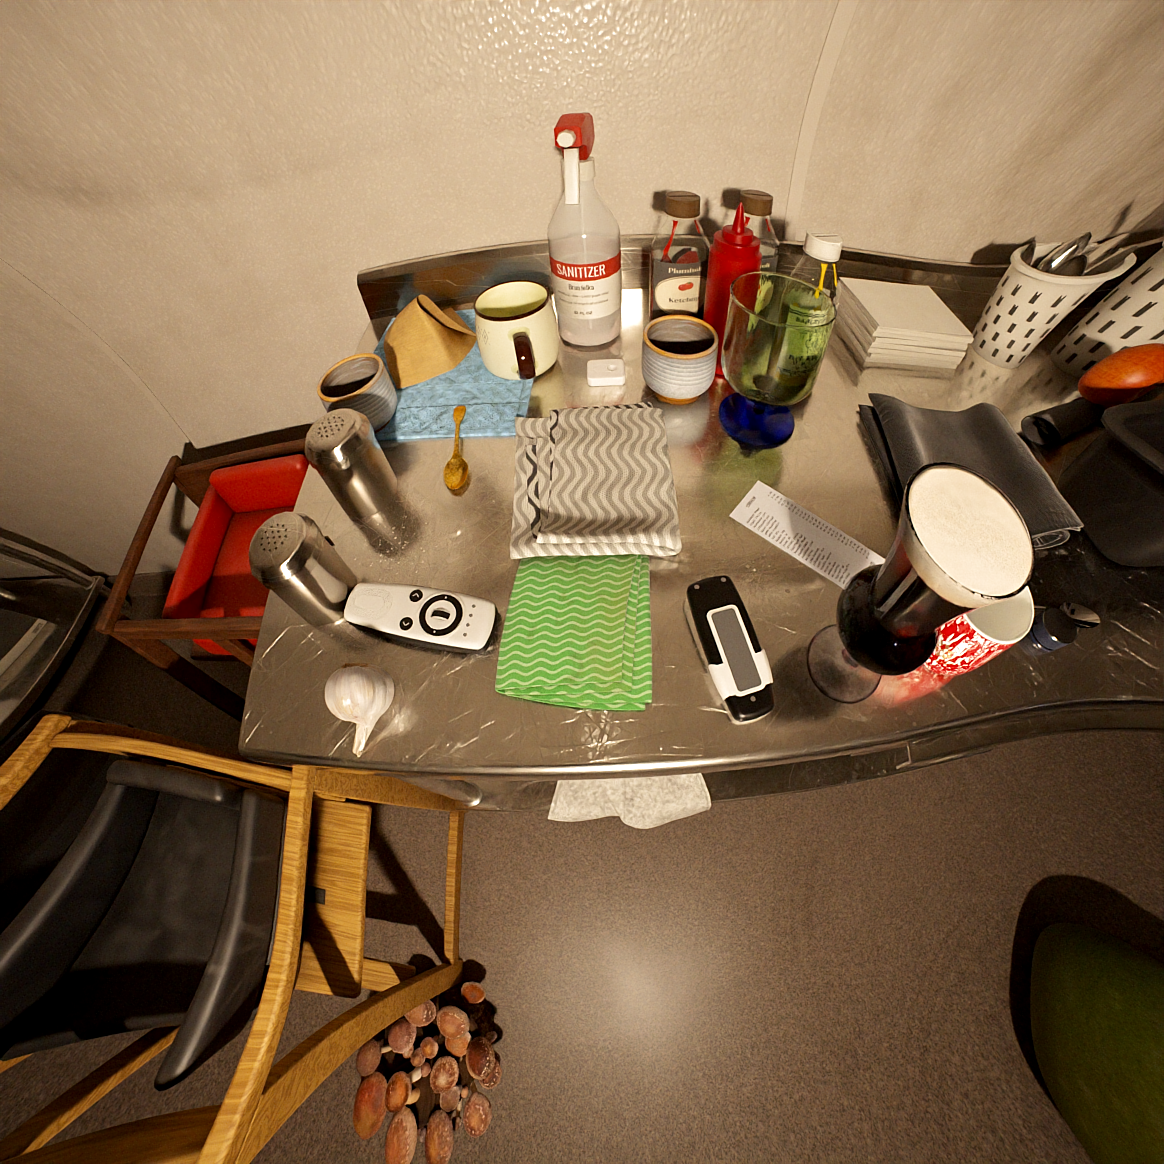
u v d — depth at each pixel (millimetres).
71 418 830
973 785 1039
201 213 541
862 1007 830
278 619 449
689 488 491
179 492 1078
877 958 872
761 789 925
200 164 497
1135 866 924
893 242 607
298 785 506
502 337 526
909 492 233
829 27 418
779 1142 751
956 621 314
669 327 540
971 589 202
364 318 745
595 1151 758
